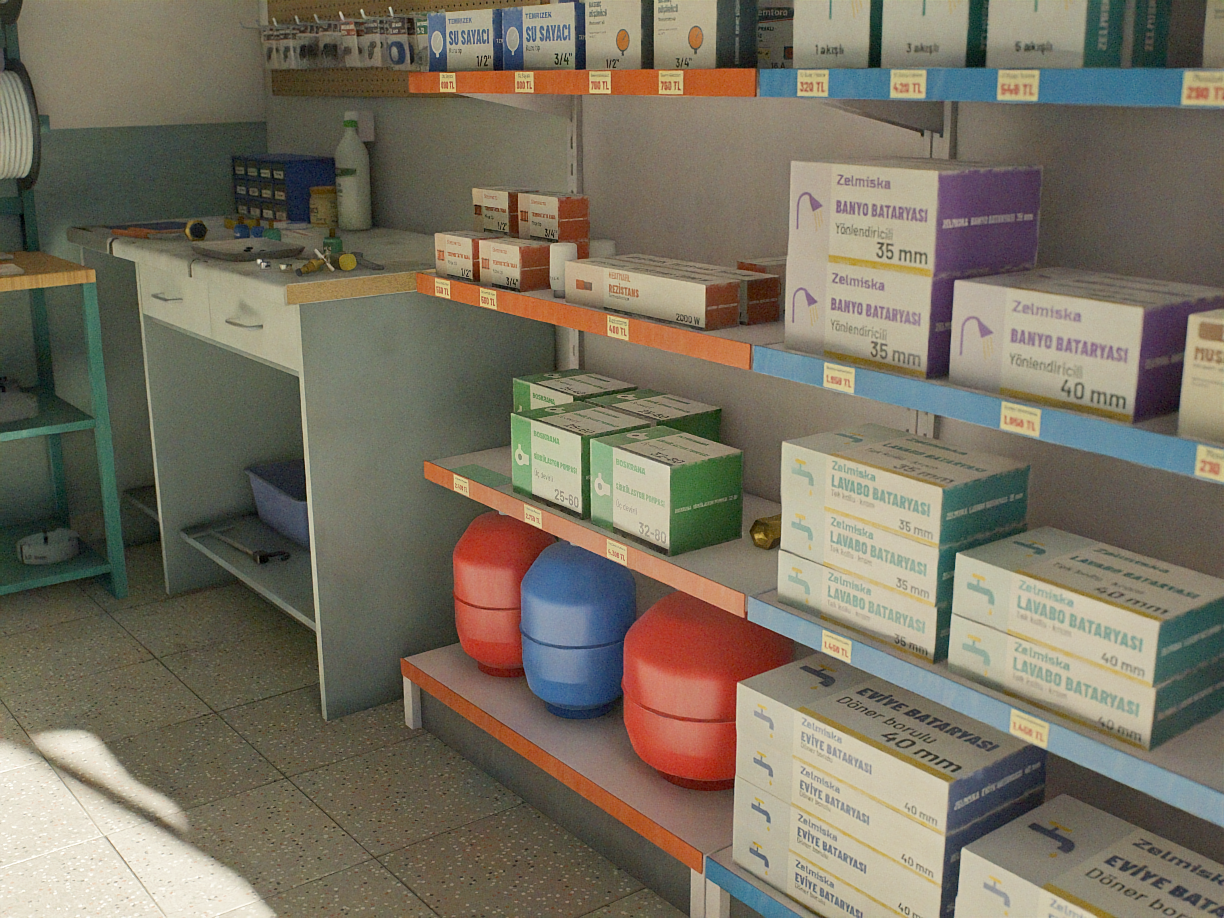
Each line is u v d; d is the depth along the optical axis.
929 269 1.577
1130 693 1.459
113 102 3.536
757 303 1.961
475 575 2.474
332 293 2.501
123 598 3.328
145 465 3.674
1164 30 1.448
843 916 1.780
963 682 1.629
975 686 1.618
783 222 2.218
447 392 2.701
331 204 3.337
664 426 2.254
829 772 1.755
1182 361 1.436
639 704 2.109
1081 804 1.683
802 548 1.832
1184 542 1.741
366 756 2.552
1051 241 1.824
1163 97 1.289
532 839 2.272
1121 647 1.455
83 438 3.676
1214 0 1.329
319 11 3.382
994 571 1.580
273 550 3.182
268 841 2.265
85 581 3.441
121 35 3.511
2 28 3.316
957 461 1.731
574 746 2.290
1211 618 1.478
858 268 1.667
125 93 3.550
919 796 1.638
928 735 1.715
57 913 2.062
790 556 1.849
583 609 2.291
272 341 2.593
